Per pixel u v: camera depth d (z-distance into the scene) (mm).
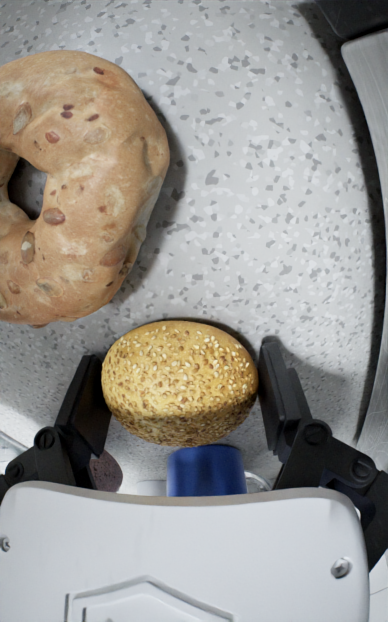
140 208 55
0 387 132
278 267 91
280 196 74
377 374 116
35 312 64
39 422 161
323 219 79
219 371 87
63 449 73
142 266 88
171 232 81
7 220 58
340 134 59
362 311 108
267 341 115
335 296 101
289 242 85
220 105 55
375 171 66
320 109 54
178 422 88
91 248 53
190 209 76
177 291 95
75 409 84
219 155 65
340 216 78
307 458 63
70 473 66
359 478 57
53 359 116
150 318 103
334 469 62
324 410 168
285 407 77
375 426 136
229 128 60
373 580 113
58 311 64
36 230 53
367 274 94
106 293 68
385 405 112
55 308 63
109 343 110
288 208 77
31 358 115
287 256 88
